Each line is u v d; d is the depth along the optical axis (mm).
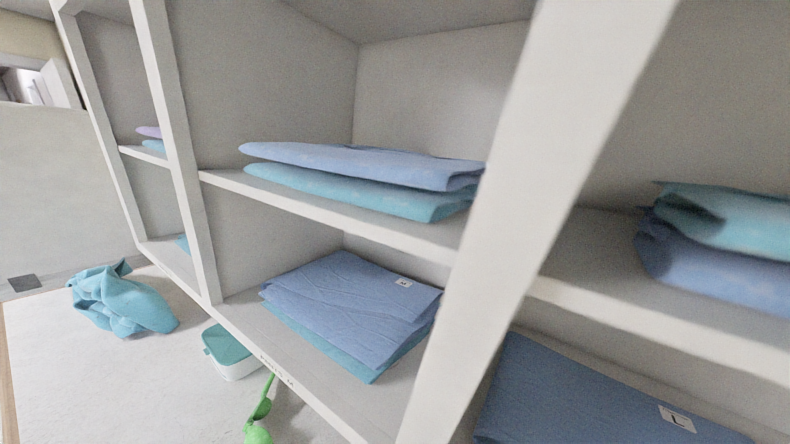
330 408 291
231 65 336
